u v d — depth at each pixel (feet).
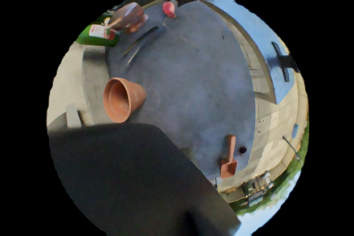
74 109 0.311
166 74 0.660
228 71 0.552
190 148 0.914
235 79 0.567
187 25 0.393
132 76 0.698
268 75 0.428
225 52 0.474
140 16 0.226
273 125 2.878
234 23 0.246
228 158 0.806
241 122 0.723
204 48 0.501
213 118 0.764
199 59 0.559
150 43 0.526
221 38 0.408
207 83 0.641
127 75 0.697
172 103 0.768
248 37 0.290
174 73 0.647
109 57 0.589
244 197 4.925
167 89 0.718
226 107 0.696
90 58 0.329
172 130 0.891
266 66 0.372
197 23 0.362
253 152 3.972
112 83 0.477
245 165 0.987
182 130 0.872
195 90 0.685
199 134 0.861
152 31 0.442
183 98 0.732
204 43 0.476
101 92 0.606
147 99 0.786
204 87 0.660
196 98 0.714
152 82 0.707
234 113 0.702
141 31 0.442
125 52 0.553
